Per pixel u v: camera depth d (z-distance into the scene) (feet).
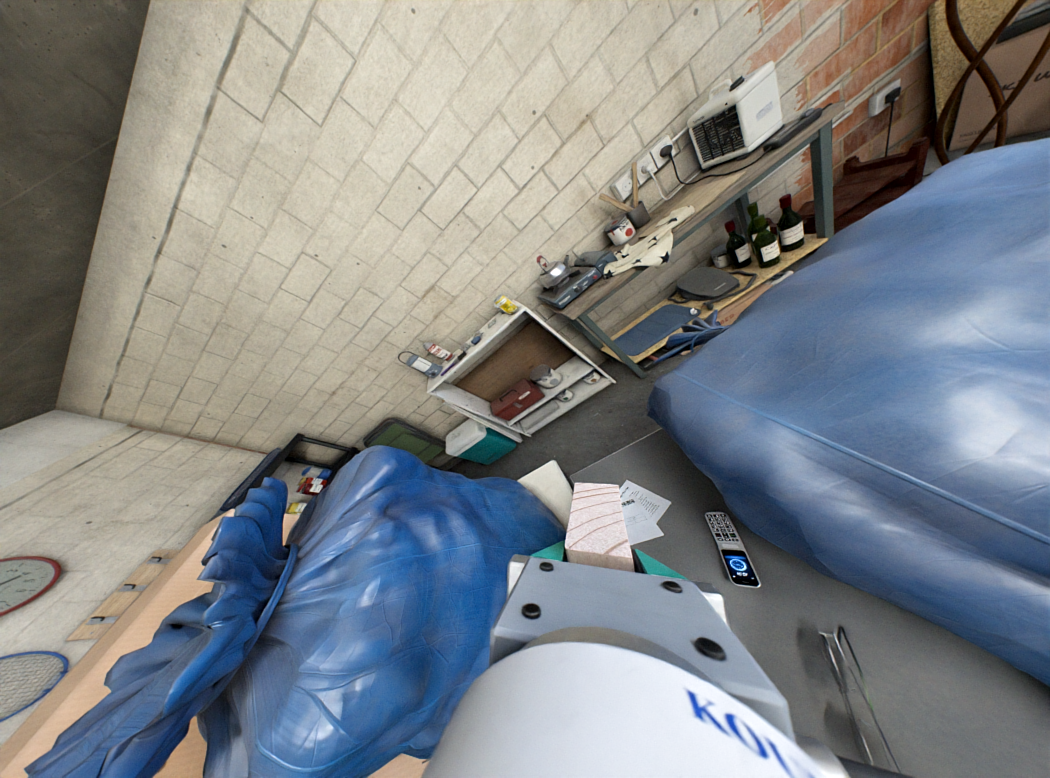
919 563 0.573
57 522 3.649
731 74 3.129
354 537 1.061
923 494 0.566
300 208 3.283
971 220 0.682
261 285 3.793
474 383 5.796
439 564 1.108
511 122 3.083
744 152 3.093
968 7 3.017
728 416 0.871
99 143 2.579
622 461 1.814
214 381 4.709
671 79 3.069
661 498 1.505
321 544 1.030
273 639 0.836
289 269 3.717
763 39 2.977
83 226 2.965
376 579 0.917
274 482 1.245
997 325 0.586
